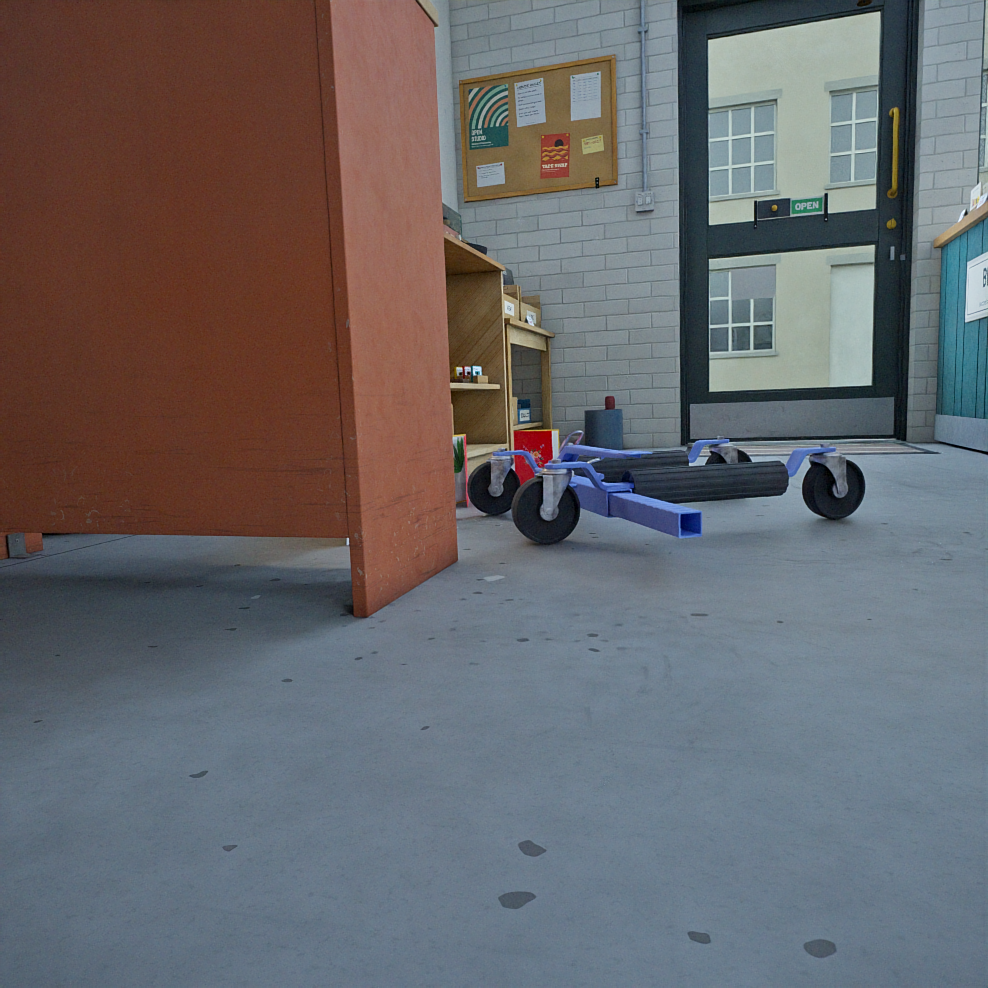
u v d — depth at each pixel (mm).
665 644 801
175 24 916
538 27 3756
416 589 1080
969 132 3301
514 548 1353
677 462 1828
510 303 3345
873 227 3603
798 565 1139
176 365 978
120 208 971
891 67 3498
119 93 950
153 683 743
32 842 472
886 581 1026
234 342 949
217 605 1033
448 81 3853
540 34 3757
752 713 621
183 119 929
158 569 1288
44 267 1017
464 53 3875
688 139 3784
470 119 3896
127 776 553
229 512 984
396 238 1027
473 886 412
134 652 842
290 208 904
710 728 596
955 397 3141
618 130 3711
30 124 994
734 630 839
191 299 959
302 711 660
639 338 3811
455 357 3146
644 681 699
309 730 620
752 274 3797
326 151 880
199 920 393
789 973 342
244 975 354
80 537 1663
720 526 1497
